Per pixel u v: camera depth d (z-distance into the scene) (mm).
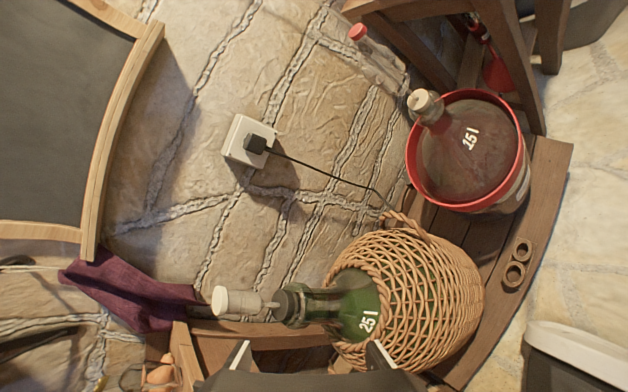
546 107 654
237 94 499
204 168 508
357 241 595
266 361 760
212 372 426
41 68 282
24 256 331
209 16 407
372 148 740
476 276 518
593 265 476
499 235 611
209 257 569
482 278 577
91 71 308
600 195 497
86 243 329
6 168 292
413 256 465
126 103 329
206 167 510
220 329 574
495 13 320
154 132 429
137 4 323
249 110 524
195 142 483
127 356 479
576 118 572
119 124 337
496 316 542
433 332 394
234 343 561
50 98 292
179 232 511
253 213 597
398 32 553
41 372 398
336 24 564
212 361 461
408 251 477
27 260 334
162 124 434
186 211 510
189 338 461
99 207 343
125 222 436
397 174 832
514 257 524
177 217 501
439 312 400
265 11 466
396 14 493
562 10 471
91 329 420
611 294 448
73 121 313
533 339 428
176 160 471
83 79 305
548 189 517
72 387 434
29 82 281
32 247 335
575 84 589
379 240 527
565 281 511
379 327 402
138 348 494
